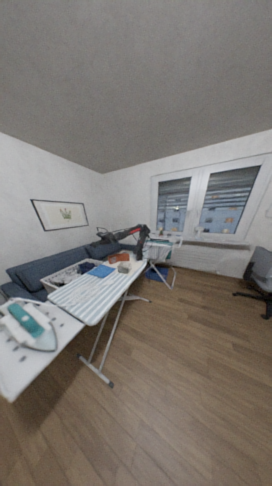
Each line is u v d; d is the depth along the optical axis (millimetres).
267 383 692
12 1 381
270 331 986
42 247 1378
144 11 408
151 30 451
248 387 679
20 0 379
